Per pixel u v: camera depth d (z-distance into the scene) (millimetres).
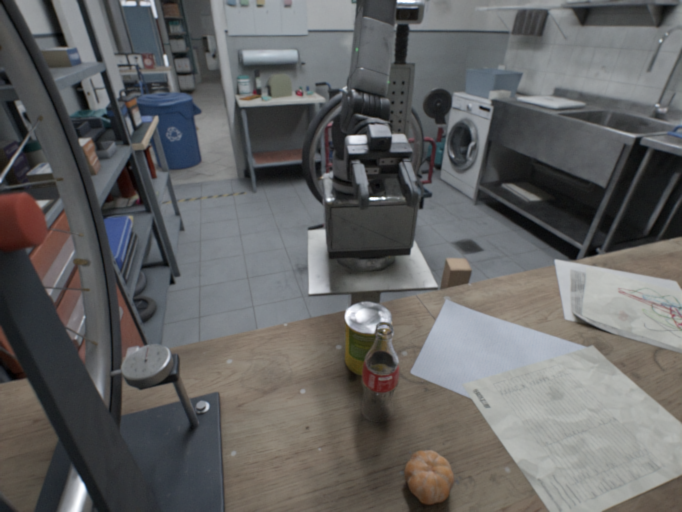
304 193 3491
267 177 3854
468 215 3099
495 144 3088
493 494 449
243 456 489
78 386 255
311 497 447
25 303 212
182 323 1970
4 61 342
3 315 196
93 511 321
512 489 454
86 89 2337
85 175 436
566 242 2720
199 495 436
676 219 2278
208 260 2499
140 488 329
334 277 1052
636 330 690
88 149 1407
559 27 2799
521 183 3151
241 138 3635
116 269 1288
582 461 483
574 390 577
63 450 481
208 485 446
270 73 3401
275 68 3392
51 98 411
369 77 596
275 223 2964
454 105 3314
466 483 461
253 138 3671
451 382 591
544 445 501
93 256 436
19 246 197
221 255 2552
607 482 460
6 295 196
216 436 500
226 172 3983
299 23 3243
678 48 2102
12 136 1577
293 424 529
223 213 3118
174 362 434
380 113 599
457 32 3734
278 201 3332
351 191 951
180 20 8890
